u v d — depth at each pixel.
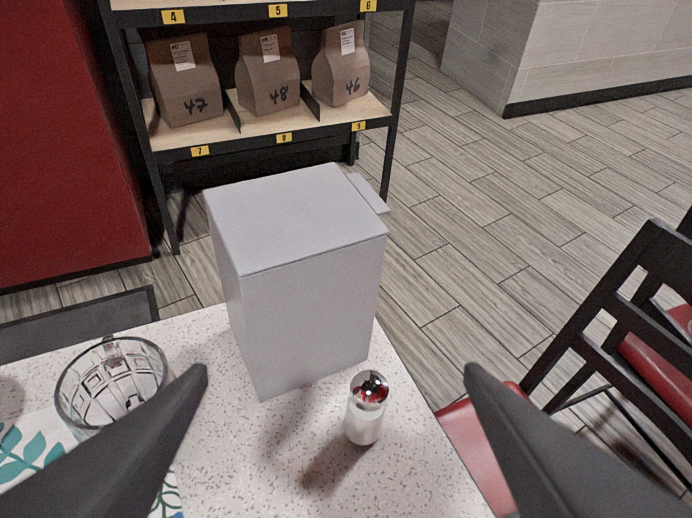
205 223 1.741
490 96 2.590
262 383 0.417
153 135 1.386
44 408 0.425
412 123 2.427
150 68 1.338
